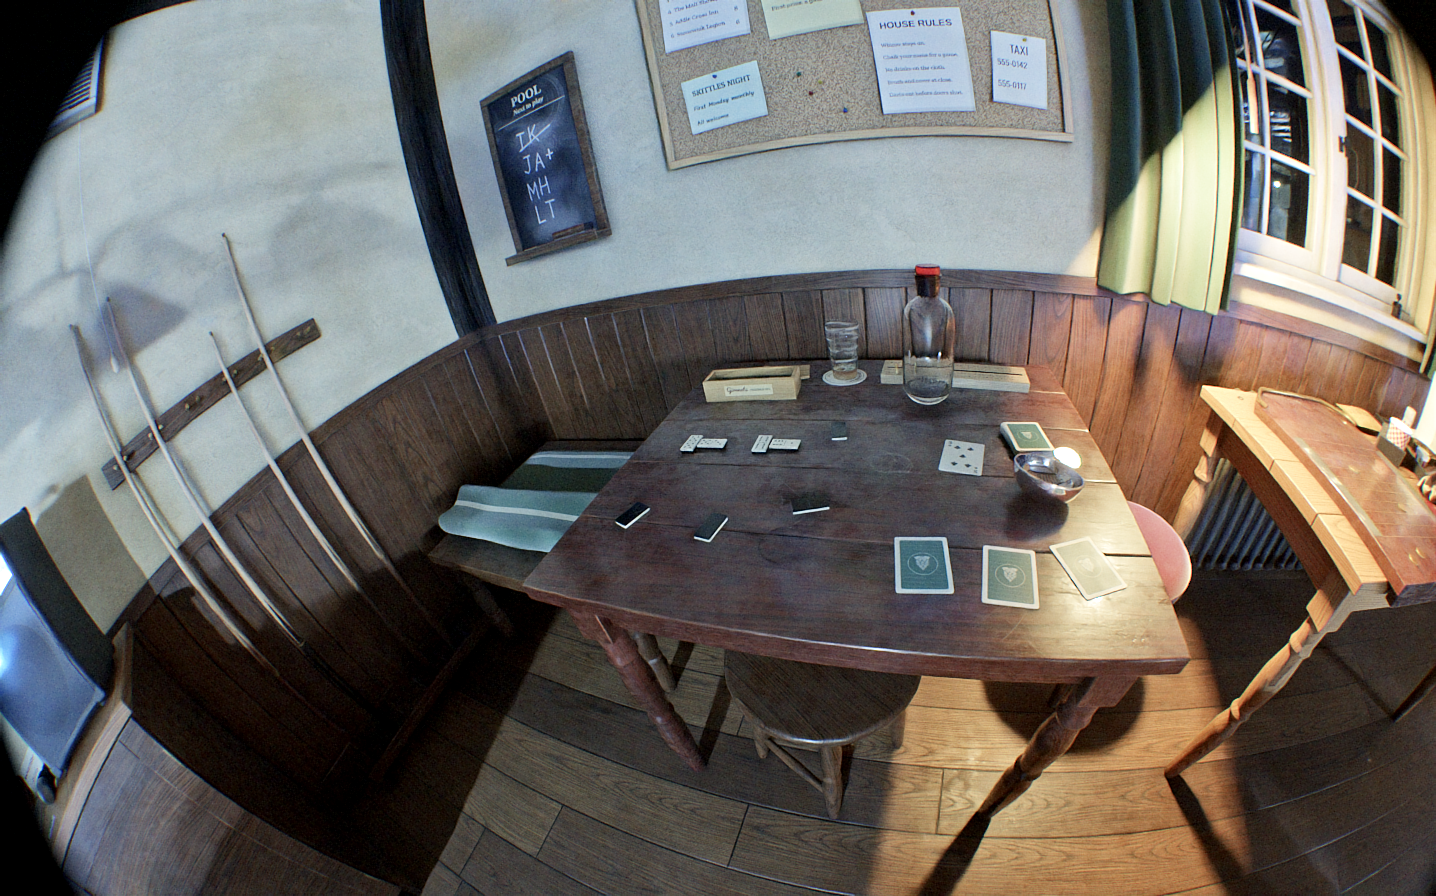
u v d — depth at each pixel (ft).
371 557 3.553
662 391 4.536
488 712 3.837
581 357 4.548
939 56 2.070
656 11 2.256
